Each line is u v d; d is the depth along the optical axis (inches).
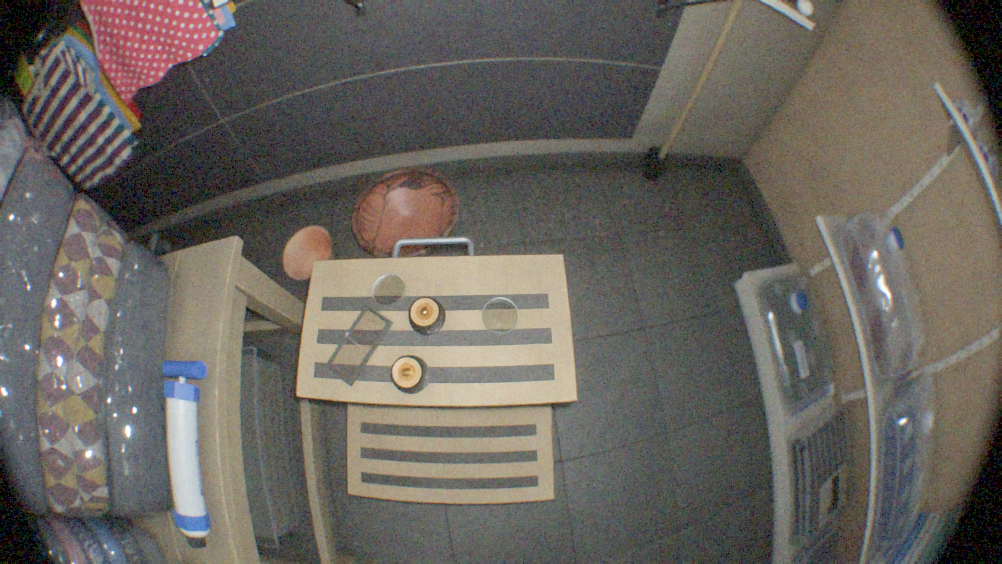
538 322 17.92
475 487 20.96
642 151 40.73
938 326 9.29
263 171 33.30
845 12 12.06
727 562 22.06
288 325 25.59
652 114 34.39
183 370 11.86
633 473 27.87
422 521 25.93
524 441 22.42
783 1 9.50
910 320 10.96
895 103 11.16
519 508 26.72
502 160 40.08
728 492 26.01
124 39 6.63
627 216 39.69
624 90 30.92
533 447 22.24
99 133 11.12
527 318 18.00
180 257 16.14
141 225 32.80
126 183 24.55
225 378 14.03
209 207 35.79
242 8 15.19
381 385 16.38
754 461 27.17
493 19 22.69
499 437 22.53
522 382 16.63
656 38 24.38
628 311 34.74
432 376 16.63
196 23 9.52
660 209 40.36
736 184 43.32
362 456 21.51
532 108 32.84
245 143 28.57
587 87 30.52
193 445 10.80
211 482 10.92
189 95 19.98
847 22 12.69
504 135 36.20
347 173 37.67
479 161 39.71
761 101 30.59
